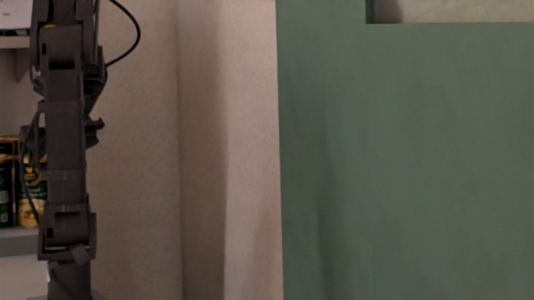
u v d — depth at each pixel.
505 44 1.094
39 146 1.456
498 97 1.108
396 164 1.331
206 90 2.269
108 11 2.440
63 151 1.457
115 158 2.436
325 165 1.544
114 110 2.438
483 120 1.137
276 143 1.873
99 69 1.740
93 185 2.416
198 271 2.354
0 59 2.341
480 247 1.147
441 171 1.224
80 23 1.492
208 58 2.251
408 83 1.297
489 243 1.130
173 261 2.478
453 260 1.202
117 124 2.440
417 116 1.276
